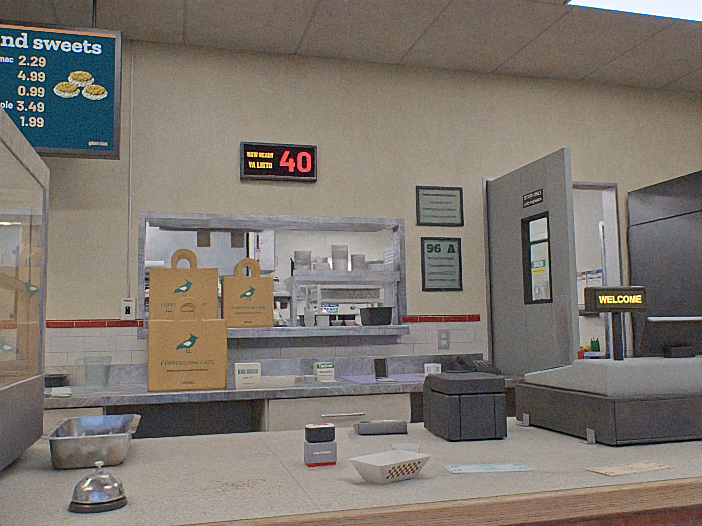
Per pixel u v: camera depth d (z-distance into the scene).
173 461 1.347
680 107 4.405
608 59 3.869
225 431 3.396
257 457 1.375
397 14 3.266
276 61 3.697
